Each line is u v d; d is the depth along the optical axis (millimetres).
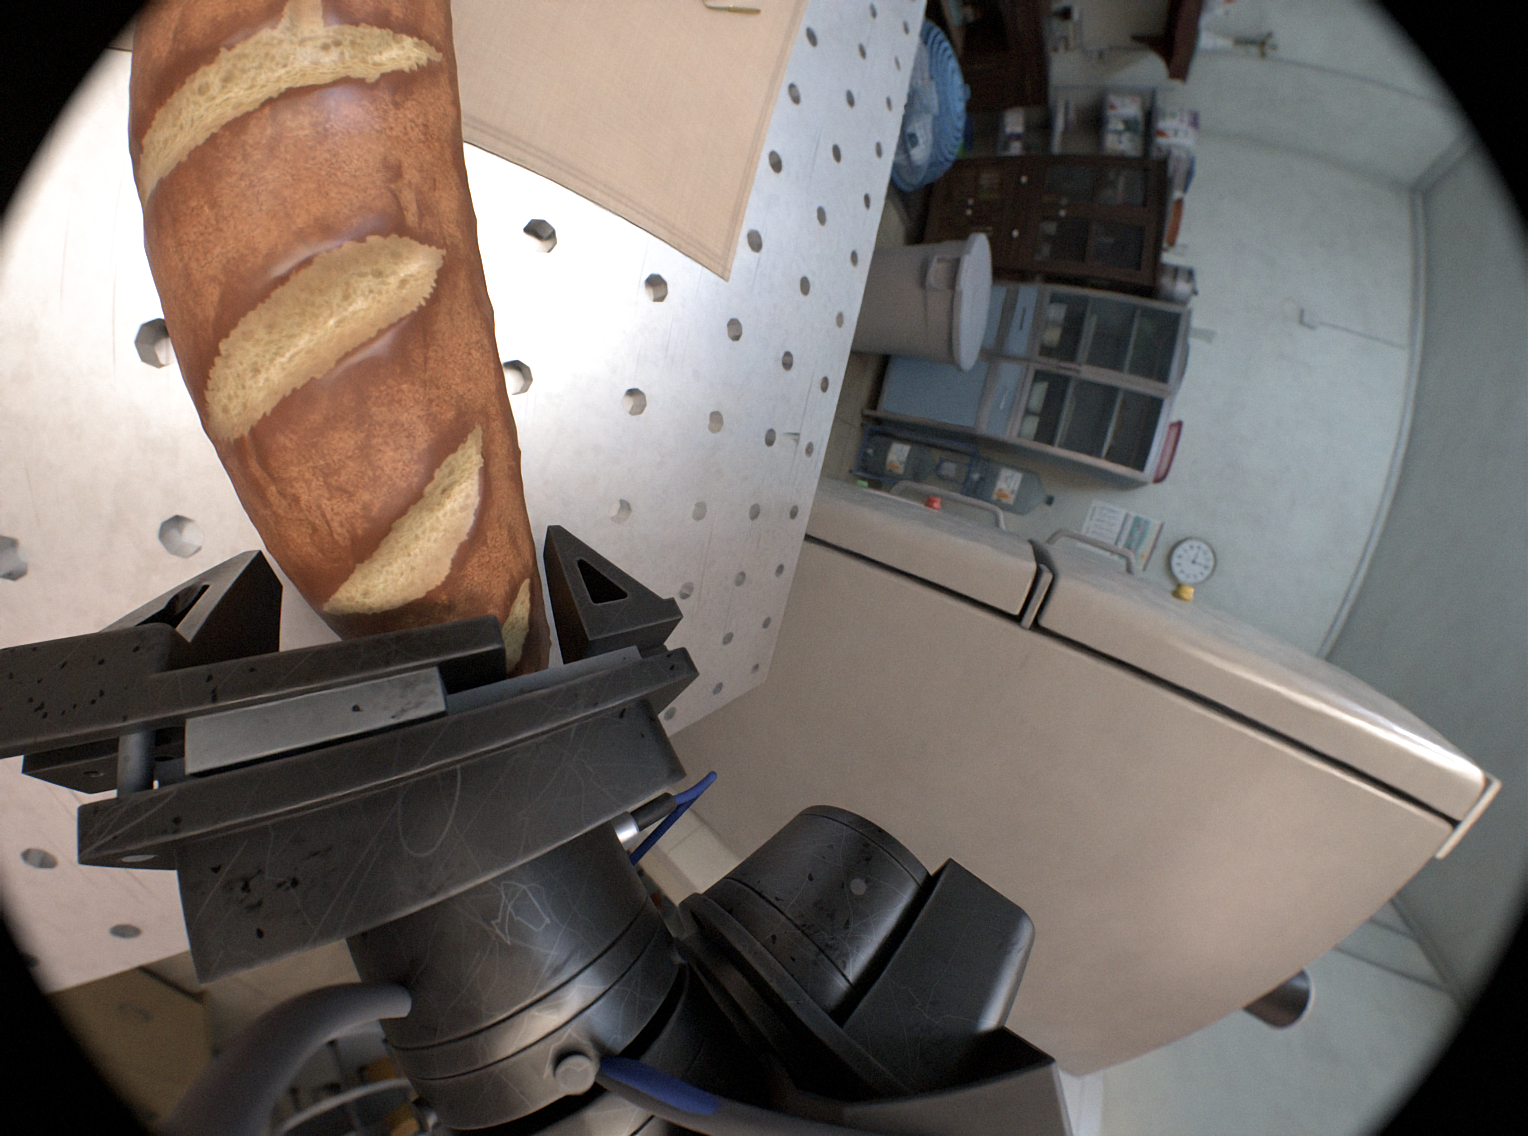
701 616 239
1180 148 866
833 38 113
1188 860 168
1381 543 643
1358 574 753
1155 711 196
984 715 283
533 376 109
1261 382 1010
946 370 1780
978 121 1474
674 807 94
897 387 1969
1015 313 1495
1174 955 158
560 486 134
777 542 281
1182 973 149
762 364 196
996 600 270
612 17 56
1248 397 1076
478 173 65
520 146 68
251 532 55
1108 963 198
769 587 297
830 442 1995
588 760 55
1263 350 962
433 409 60
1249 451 1126
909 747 331
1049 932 241
